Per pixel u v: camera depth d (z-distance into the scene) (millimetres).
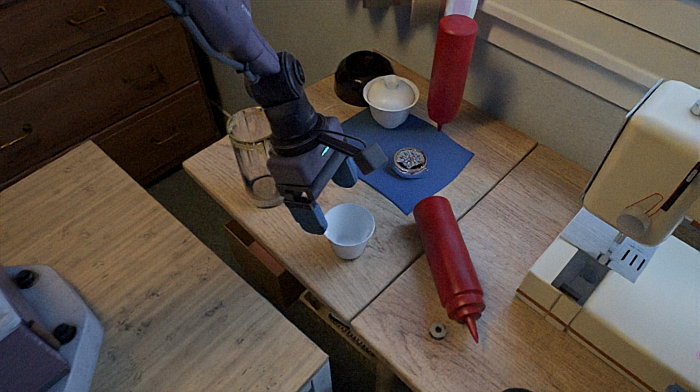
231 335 556
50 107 1276
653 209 448
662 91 437
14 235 646
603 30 655
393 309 619
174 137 1647
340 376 1311
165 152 1655
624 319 529
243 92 1657
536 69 763
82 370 503
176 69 1499
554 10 688
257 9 1282
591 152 774
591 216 622
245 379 523
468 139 821
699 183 402
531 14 680
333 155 565
